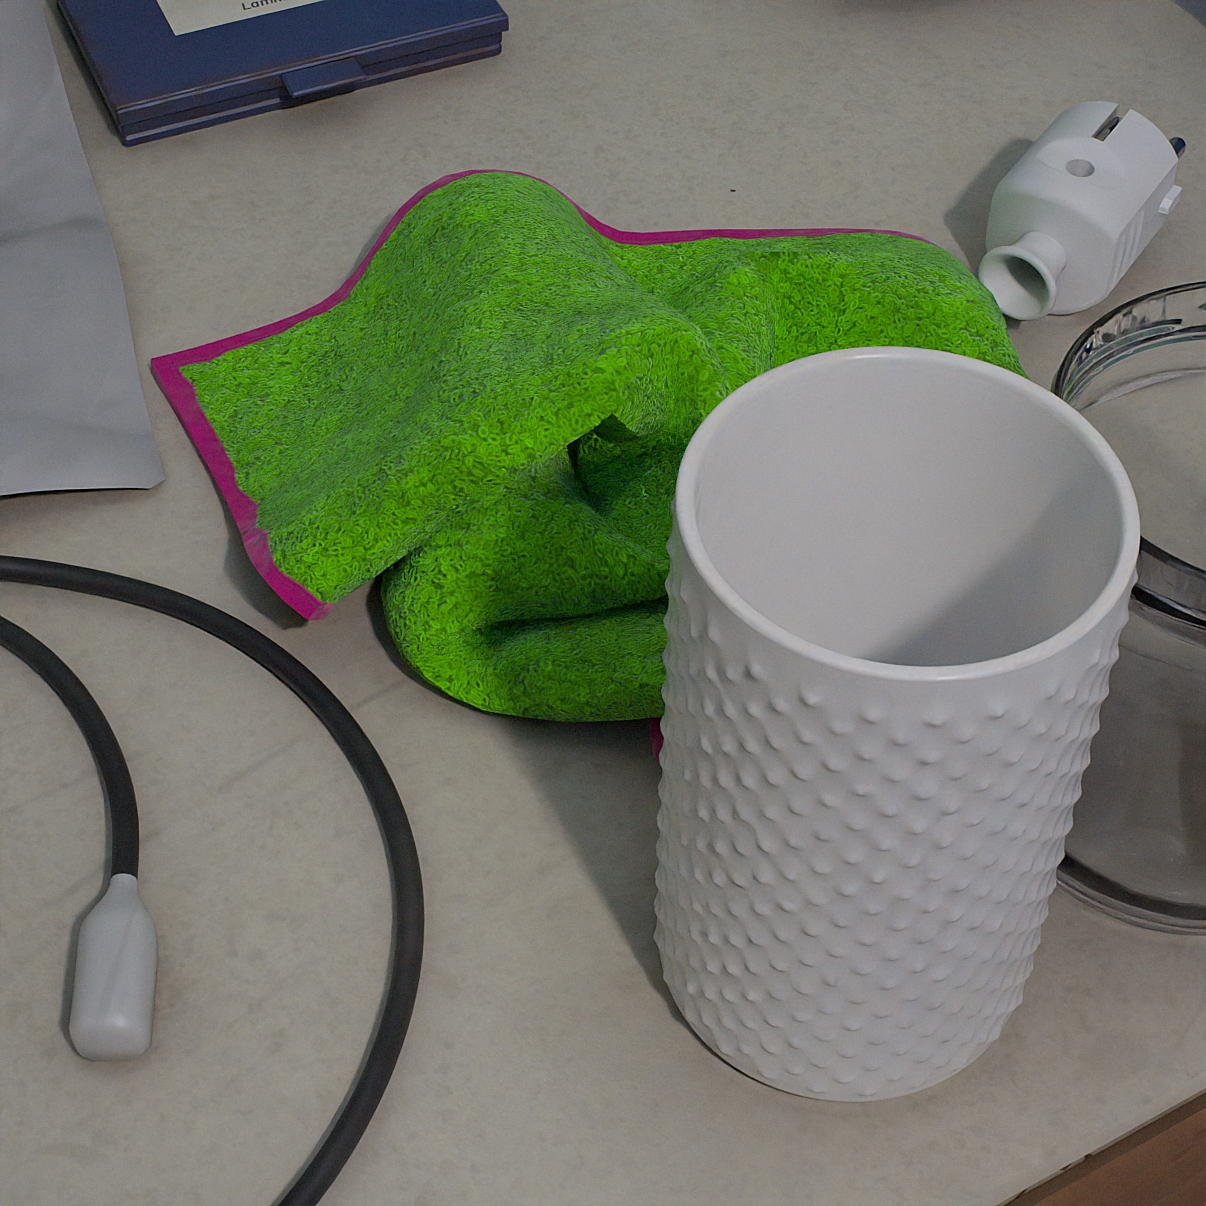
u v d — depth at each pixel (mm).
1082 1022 442
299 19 627
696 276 570
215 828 469
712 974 416
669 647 382
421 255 543
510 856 466
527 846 467
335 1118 426
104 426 535
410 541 478
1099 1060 437
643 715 473
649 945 452
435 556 483
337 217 594
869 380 388
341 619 506
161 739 483
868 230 582
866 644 435
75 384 543
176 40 620
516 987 446
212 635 502
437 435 476
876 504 409
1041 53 646
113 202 597
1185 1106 434
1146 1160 422
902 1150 424
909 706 344
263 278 578
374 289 553
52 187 596
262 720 487
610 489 493
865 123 623
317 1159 415
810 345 542
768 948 397
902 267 543
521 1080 432
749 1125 427
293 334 557
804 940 391
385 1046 430
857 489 406
